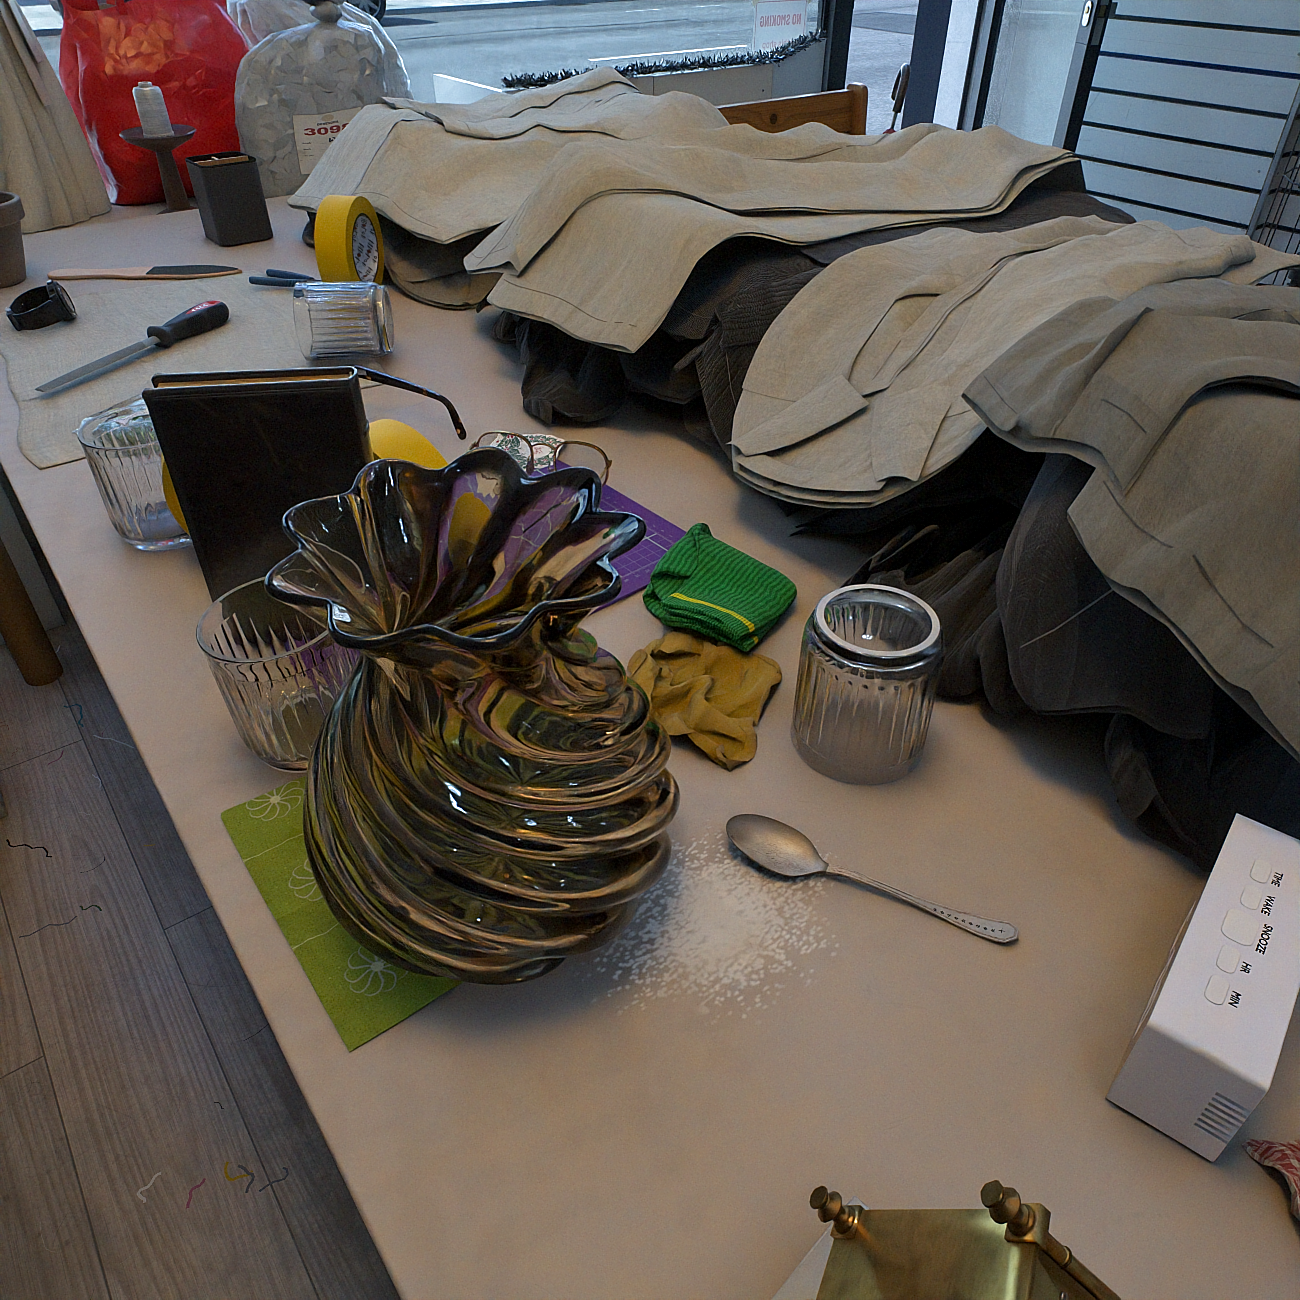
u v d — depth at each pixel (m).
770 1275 0.360
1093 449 0.496
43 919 1.473
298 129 1.636
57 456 0.875
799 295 0.800
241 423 0.562
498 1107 0.409
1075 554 0.519
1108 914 0.488
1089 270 0.651
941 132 1.045
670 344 0.902
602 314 0.870
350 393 0.561
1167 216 3.137
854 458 0.693
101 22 1.574
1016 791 0.554
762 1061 0.426
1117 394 0.484
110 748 1.768
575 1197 0.381
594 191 0.908
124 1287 1.085
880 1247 0.282
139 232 1.457
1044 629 0.536
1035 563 0.538
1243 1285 0.358
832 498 0.680
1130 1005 0.448
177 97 1.643
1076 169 1.067
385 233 1.237
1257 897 0.422
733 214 0.873
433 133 1.231
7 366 1.035
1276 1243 0.369
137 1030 1.330
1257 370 0.456
